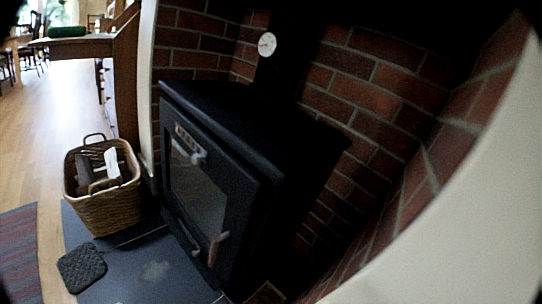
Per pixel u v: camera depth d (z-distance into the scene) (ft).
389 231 0.747
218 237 1.225
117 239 2.115
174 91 1.391
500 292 0.332
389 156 1.617
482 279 0.386
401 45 1.268
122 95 2.475
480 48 0.602
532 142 0.249
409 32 1.136
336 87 1.782
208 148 1.176
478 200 0.390
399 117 1.469
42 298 1.034
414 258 0.563
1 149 2.005
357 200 1.949
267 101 1.549
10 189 1.655
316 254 2.548
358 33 1.469
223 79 2.744
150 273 1.952
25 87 4.377
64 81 5.868
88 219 1.746
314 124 1.657
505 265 0.327
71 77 6.468
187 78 2.295
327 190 2.176
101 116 4.479
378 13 1.091
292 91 1.613
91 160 2.248
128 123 2.806
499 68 0.341
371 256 0.739
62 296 1.208
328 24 1.618
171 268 2.118
